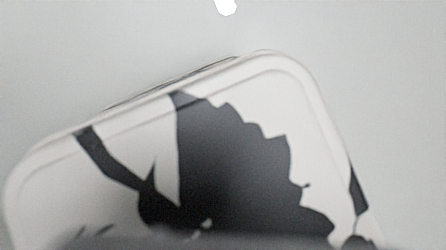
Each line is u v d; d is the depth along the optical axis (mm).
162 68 199
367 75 207
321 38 208
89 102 195
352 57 208
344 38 209
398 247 197
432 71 210
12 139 190
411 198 201
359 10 211
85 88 195
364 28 210
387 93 207
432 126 206
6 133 190
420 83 209
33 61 195
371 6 212
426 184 202
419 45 211
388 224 198
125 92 197
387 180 201
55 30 198
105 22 200
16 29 196
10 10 197
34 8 198
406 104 207
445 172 204
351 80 206
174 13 203
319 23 209
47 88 194
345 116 203
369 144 203
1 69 193
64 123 192
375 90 206
